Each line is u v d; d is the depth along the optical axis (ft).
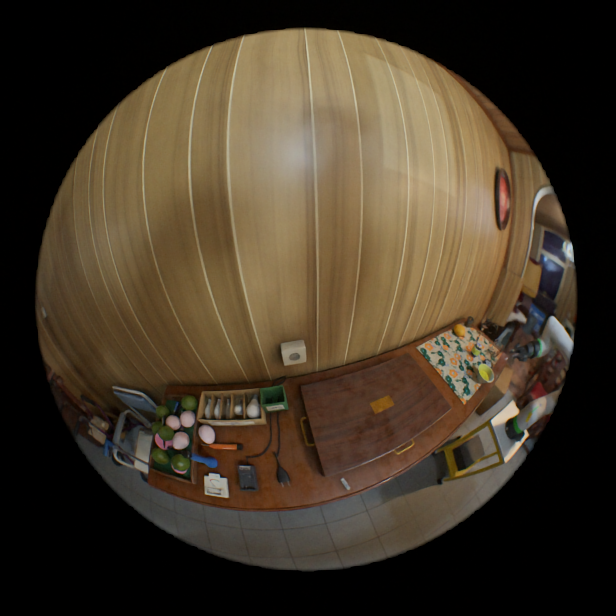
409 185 1.172
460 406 1.200
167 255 1.035
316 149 0.913
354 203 1.203
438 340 2.352
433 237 1.537
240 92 0.467
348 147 0.930
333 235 1.314
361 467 0.964
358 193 1.161
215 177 0.864
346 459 0.951
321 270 1.453
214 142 0.702
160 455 0.673
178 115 0.414
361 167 1.040
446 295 2.173
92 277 0.732
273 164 0.924
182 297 1.250
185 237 1.021
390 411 1.318
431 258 1.687
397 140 0.901
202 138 0.646
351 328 1.909
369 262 1.520
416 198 1.254
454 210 1.393
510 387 2.294
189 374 1.743
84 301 0.750
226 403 1.577
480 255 1.994
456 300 2.378
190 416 1.258
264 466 1.015
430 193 1.239
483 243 1.862
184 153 0.665
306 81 0.490
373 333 2.068
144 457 0.936
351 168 1.037
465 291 2.358
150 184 0.680
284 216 1.154
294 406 1.686
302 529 0.951
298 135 0.824
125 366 1.416
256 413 1.438
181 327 1.390
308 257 1.367
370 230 1.355
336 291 1.599
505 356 1.470
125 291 1.007
